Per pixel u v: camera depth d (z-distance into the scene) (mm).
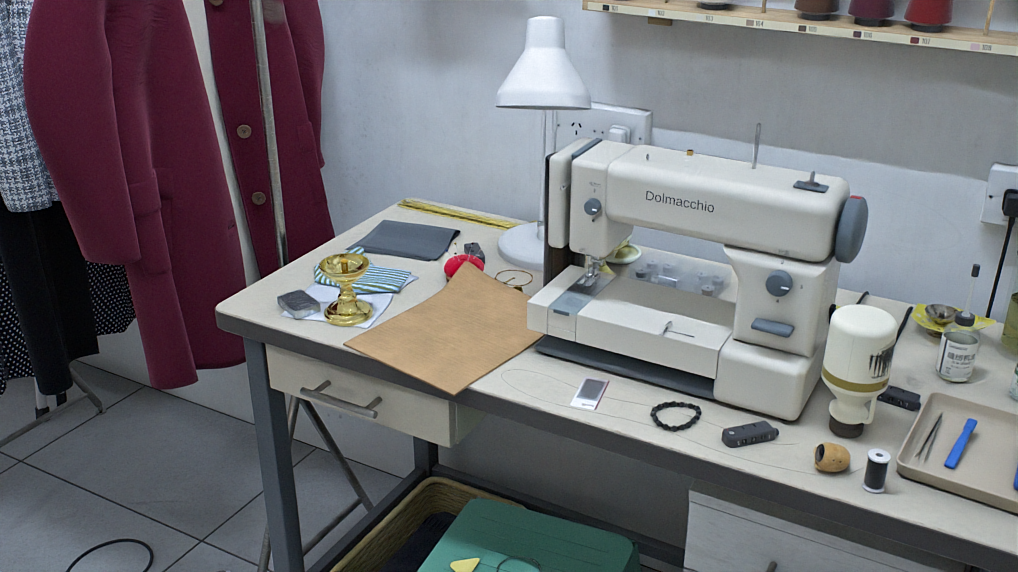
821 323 1287
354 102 2060
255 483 2414
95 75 1504
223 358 1856
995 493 1138
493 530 1568
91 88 1504
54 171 1538
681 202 1284
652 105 1743
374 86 2020
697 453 1243
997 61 1455
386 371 1446
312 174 1905
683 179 1277
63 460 2495
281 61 1806
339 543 1986
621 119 1744
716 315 1385
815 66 1583
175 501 2353
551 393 1365
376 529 2010
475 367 1419
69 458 2503
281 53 1800
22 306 1918
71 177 1540
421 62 1942
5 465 2477
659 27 1683
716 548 1358
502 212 1985
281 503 1748
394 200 2109
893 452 1245
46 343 1969
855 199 1225
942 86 1504
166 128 1659
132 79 1567
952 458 1215
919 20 1405
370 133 2071
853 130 1592
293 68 1821
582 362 1423
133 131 1587
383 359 1439
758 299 1277
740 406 1321
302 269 1713
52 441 2568
